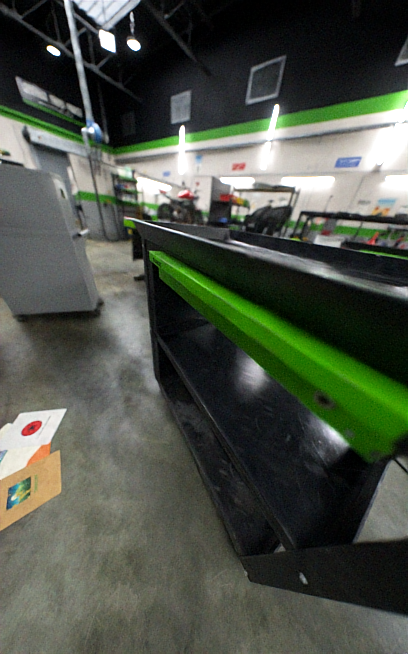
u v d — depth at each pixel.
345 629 0.479
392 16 3.343
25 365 1.108
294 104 4.593
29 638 0.425
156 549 0.558
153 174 8.374
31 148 7.287
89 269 1.645
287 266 0.140
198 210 5.377
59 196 1.156
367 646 0.462
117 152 9.299
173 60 5.957
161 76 6.403
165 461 0.759
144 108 7.325
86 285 1.488
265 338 0.175
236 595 0.505
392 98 3.678
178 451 0.797
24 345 1.255
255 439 0.414
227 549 0.574
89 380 1.066
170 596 0.492
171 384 0.932
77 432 0.817
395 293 0.097
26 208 1.112
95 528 0.581
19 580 0.487
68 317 1.621
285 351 0.158
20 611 0.451
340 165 4.502
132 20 5.303
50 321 1.537
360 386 0.115
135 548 0.555
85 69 7.478
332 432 0.449
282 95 4.666
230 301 0.215
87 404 0.937
